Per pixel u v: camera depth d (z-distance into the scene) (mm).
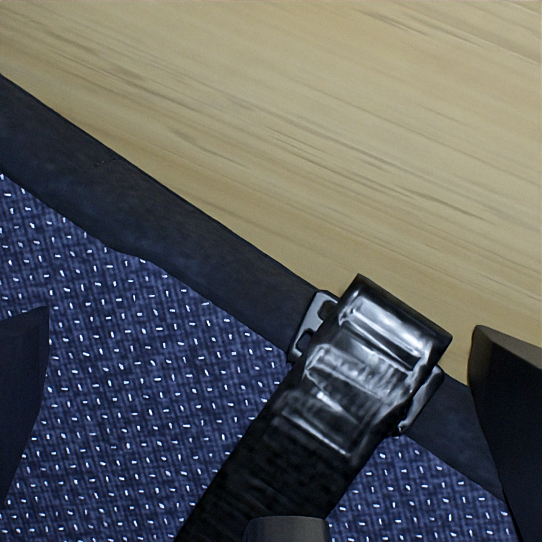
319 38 264
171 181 283
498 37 255
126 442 267
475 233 268
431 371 243
